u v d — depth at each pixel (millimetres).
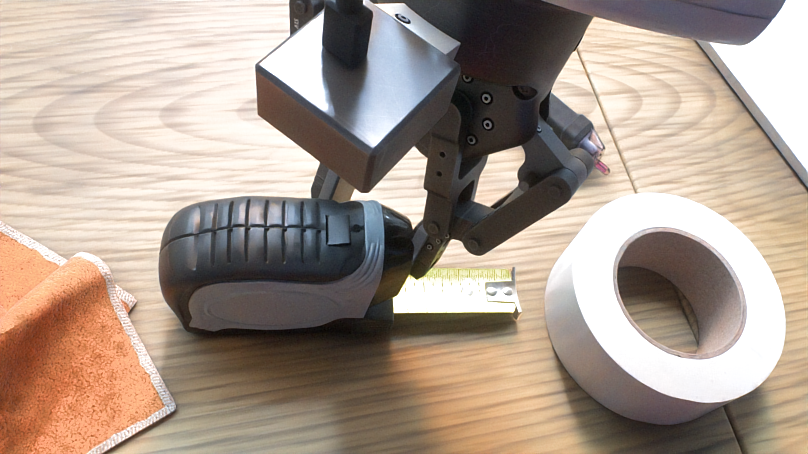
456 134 266
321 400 349
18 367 307
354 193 408
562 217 430
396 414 353
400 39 207
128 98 408
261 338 358
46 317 314
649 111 486
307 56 198
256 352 354
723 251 388
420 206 413
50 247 358
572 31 233
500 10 217
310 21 204
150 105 409
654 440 374
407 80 200
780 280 440
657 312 411
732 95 510
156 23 437
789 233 459
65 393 323
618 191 448
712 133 488
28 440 311
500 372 375
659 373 345
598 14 163
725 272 385
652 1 160
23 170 375
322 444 339
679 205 397
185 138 403
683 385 345
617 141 468
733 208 460
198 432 331
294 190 402
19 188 370
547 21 222
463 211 306
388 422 351
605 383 361
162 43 431
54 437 315
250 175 400
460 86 265
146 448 323
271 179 402
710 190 463
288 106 197
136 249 367
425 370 367
